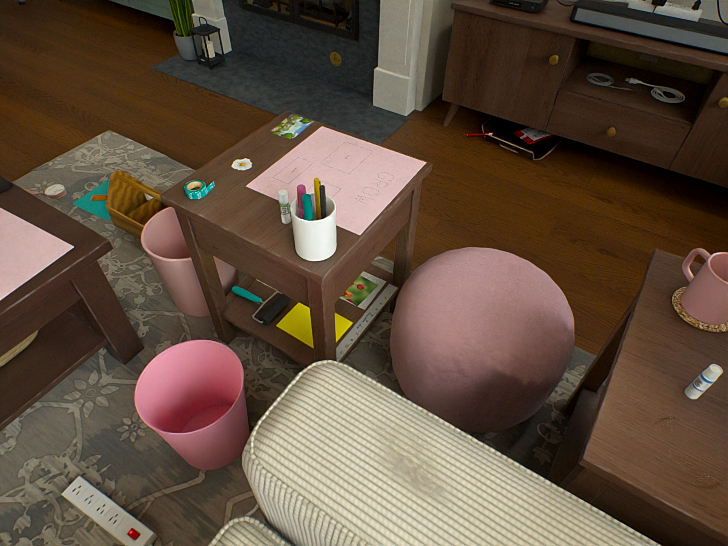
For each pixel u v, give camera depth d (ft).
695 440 2.278
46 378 4.142
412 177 3.747
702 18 6.157
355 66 8.222
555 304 3.802
